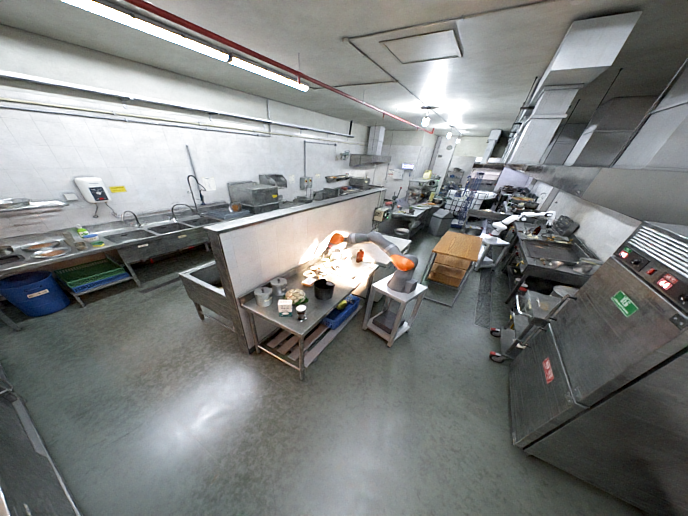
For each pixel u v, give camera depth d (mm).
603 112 3394
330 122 6232
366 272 2426
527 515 1295
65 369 1973
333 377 2030
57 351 2135
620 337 1073
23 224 2557
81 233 2843
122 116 2888
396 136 8717
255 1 1541
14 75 2073
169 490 1316
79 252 2497
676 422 975
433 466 1479
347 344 2389
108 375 1942
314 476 1404
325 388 1932
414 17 1623
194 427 1616
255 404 1782
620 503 1360
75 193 2798
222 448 1512
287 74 2987
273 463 1453
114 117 2834
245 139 4372
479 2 1433
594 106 3747
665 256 1031
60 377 1905
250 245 1700
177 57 2607
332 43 2074
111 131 2857
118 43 2319
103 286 2795
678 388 915
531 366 1712
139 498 1280
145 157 3228
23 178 2444
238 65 2526
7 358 2043
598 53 1523
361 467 1456
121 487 1317
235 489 1333
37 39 2215
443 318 2856
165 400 1776
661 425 1010
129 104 2901
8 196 2408
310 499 1311
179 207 3813
